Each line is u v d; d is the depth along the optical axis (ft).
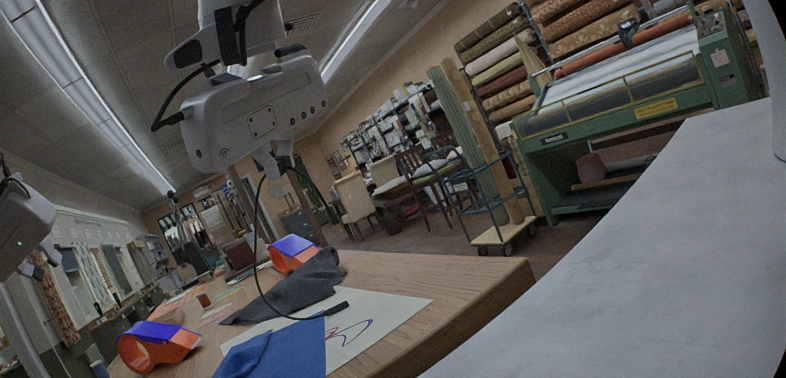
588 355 0.469
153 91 12.557
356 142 34.715
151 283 22.795
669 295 0.469
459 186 9.251
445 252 11.921
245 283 3.428
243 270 4.110
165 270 30.089
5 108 6.477
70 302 9.145
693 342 0.346
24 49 5.396
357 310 1.440
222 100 1.051
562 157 9.766
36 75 6.595
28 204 0.939
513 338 0.626
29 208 0.938
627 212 0.848
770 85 0.505
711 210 0.588
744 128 0.802
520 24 14.511
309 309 1.727
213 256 29.080
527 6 14.436
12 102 6.576
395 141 25.692
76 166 13.896
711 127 1.006
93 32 7.007
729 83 4.021
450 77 9.060
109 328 9.965
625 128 6.495
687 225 0.609
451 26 18.882
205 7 1.022
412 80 23.939
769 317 0.265
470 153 9.726
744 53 4.646
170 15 8.666
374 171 20.943
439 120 23.528
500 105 17.942
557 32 13.201
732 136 0.819
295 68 1.356
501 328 0.680
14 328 5.826
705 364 0.299
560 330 0.571
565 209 8.839
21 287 6.407
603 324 0.516
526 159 9.149
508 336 0.641
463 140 9.713
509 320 0.694
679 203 0.711
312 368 1.073
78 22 6.221
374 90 28.303
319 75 1.488
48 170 12.036
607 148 14.083
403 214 18.491
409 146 23.864
